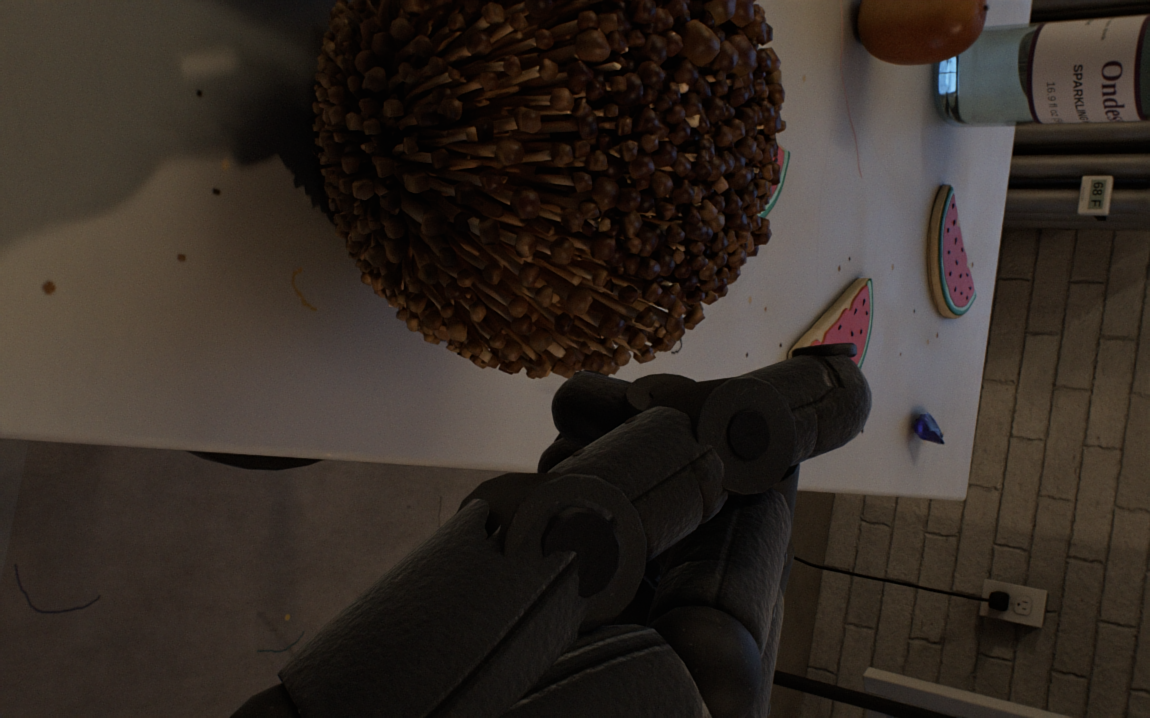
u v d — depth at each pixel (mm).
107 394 326
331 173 326
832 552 2530
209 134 344
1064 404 2307
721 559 187
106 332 324
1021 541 2315
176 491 1229
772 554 193
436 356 429
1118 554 2213
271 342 369
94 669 1174
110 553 1175
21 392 307
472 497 184
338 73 316
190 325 345
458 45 307
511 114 314
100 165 318
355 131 337
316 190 378
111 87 318
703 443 182
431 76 309
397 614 160
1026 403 2348
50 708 1140
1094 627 2217
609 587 171
